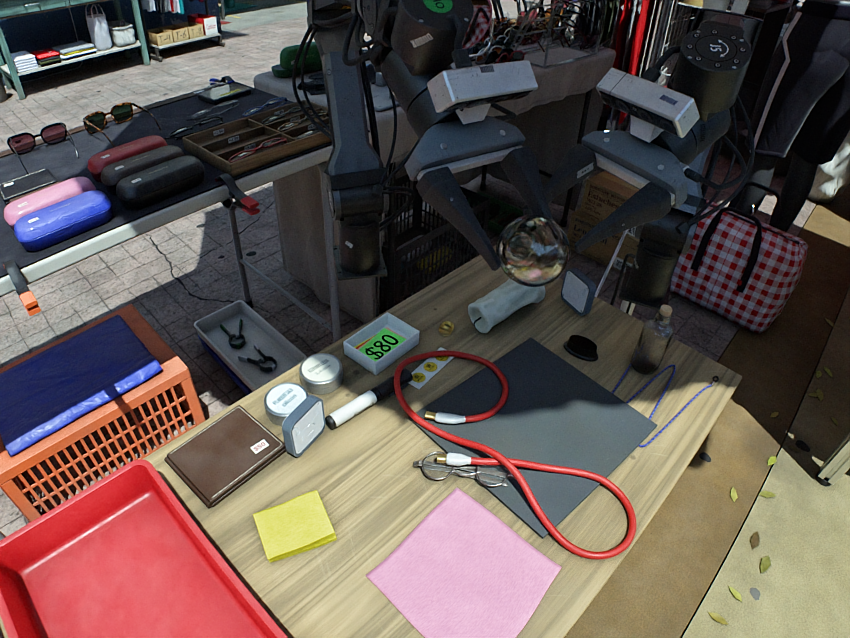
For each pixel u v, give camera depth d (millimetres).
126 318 1437
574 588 493
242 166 1019
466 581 500
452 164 443
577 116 2169
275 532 526
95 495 513
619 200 1986
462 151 438
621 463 605
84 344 1343
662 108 408
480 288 857
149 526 532
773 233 1718
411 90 450
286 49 1443
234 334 1707
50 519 484
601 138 489
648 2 2068
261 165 1049
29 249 813
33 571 483
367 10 491
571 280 803
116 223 889
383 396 672
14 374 1251
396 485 585
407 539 535
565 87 1767
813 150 1830
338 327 1507
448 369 721
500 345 758
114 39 4313
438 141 433
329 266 1378
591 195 2072
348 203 794
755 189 1956
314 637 457
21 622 420
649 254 786
